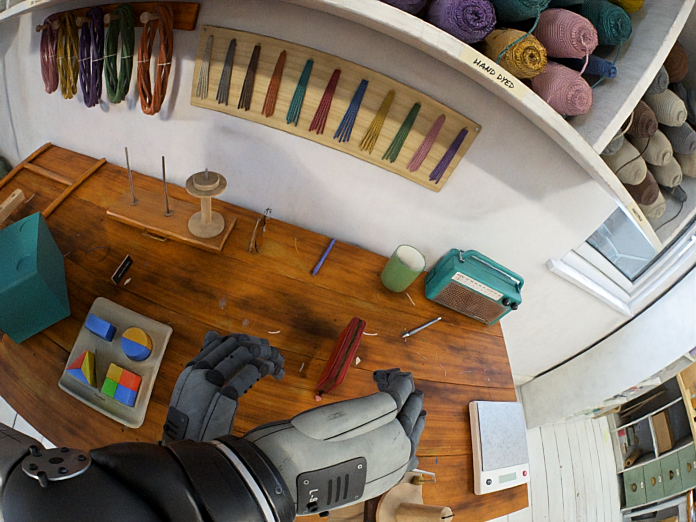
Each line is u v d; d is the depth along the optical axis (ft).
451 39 0.570
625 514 2.897
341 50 1.266
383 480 0.398
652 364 2.461
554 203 1.888
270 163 1.839
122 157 1.722
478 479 1.244
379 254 2.454
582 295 2.757
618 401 4.032
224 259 1.683
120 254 1.311
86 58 0.877
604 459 4.348
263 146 1.739
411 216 2.125
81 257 1.130
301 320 1.649
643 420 5.034
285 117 1.549
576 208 1.887
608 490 3.595
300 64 1.298
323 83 1.387
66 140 1.468
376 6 0.519
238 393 0.566
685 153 0.647
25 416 0.412
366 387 1.520
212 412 0.506
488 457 1.343
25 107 0.990
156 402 0.952
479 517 1.099
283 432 0.350
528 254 2.326
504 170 1.749
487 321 2.261
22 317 0.578
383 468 0.397
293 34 1.186
